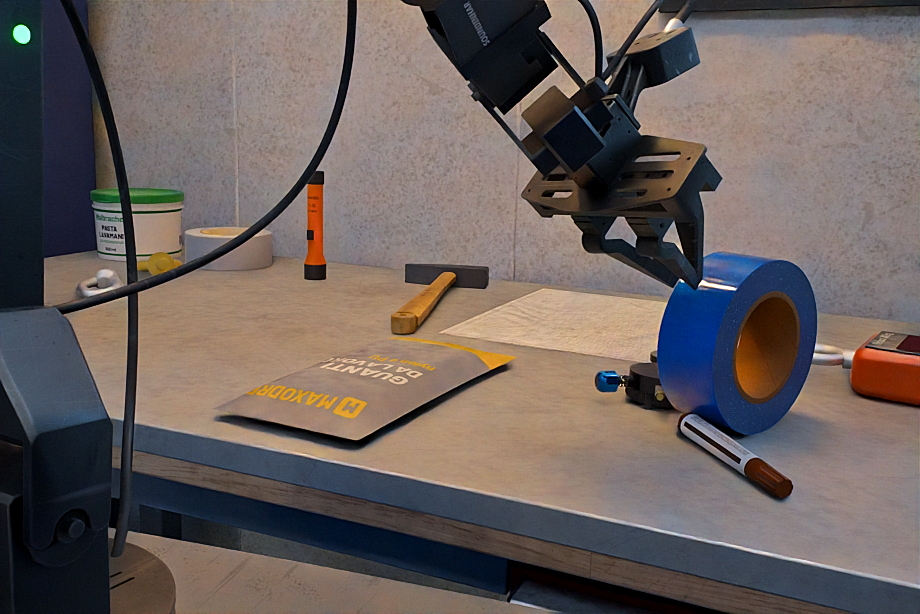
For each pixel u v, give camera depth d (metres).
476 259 1.391
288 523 0.698
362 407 0.669
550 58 0.554
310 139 1.480
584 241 0.656
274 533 0.705
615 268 1.303
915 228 1.140
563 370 0.853
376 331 0.985
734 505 0.565
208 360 0.854
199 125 1.567
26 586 0.283
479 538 0.579
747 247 1.225
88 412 0.288
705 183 0.564
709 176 0.562
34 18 0.288
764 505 0.566
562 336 0.983
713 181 0.564
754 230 1.218
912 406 0.778
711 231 1.241
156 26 1.571
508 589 0.632
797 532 0.531
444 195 1.397
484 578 0.634
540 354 0.909
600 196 0.600
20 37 0.285
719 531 0.528
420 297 1.070
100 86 0.409
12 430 0.275
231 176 1.556
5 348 0.280
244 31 1.500
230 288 1.201
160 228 1.393
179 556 0.538
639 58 0.606
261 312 1.063
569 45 1.282
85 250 1.600
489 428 0.687
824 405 0.773
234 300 1.126
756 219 1.215
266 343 0.922
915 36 1.109
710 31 1.203
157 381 0.785
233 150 1.546
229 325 0.995
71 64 1.534
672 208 0.560
